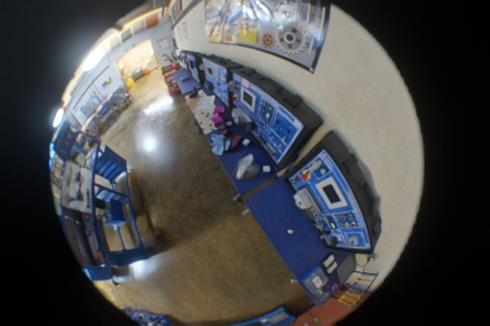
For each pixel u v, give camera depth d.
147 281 0.778
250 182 0.819
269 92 0.510
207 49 1.236
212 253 1.177
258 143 0.931
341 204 0.388
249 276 1.029
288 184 0.786
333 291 0.302
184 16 0.781
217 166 1.688
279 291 0.867
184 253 1.147
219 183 1.582
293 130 0.530
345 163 0.336
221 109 1.111
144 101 2.677
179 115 2.190
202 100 1.225
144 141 1.921
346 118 0.410
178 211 1.399
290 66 0.533
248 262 1.127
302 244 0.615
